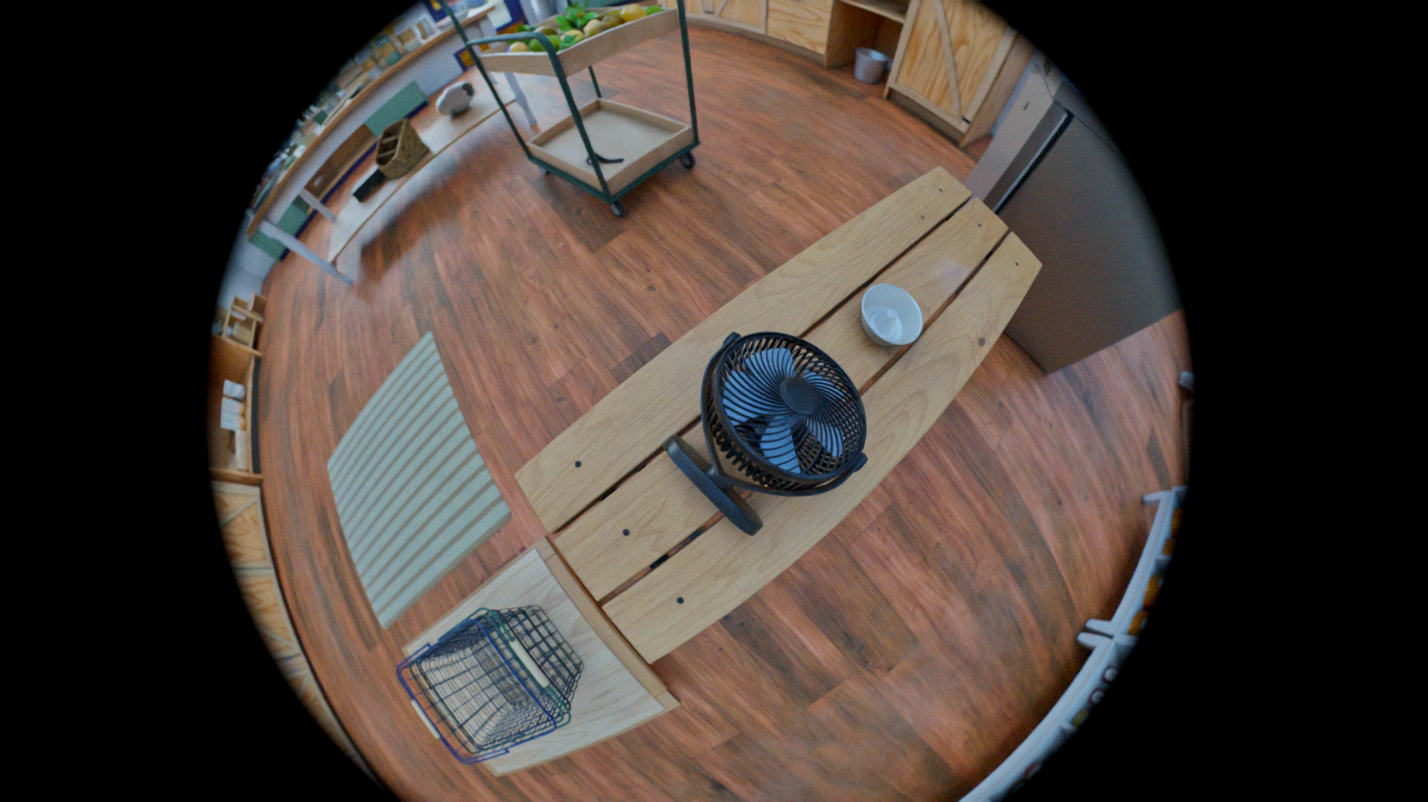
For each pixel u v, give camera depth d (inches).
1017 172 18.46
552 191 46.84
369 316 45.75
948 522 31.13
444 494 36.00
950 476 32.29
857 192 42.25
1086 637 21.65
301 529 36.93
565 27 22.22
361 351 43.94
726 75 53.61
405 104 65.80
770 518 16.54
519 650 19.61
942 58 31.32
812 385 14.66
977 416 33.47
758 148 45.69
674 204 43.48
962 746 22.56
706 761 26.51
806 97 49.79
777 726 27.27
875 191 42.19
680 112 50.02
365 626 32.08
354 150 70.93
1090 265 18.24
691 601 15.84
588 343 39.22
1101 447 29.84
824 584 31.10
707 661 30.03
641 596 16.06
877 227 20.16
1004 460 31.85
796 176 43.56
